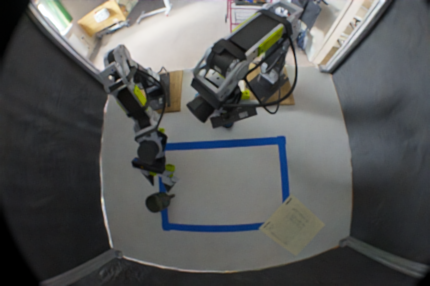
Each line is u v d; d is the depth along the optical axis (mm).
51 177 286
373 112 460
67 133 410
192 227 586
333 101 710
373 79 426
